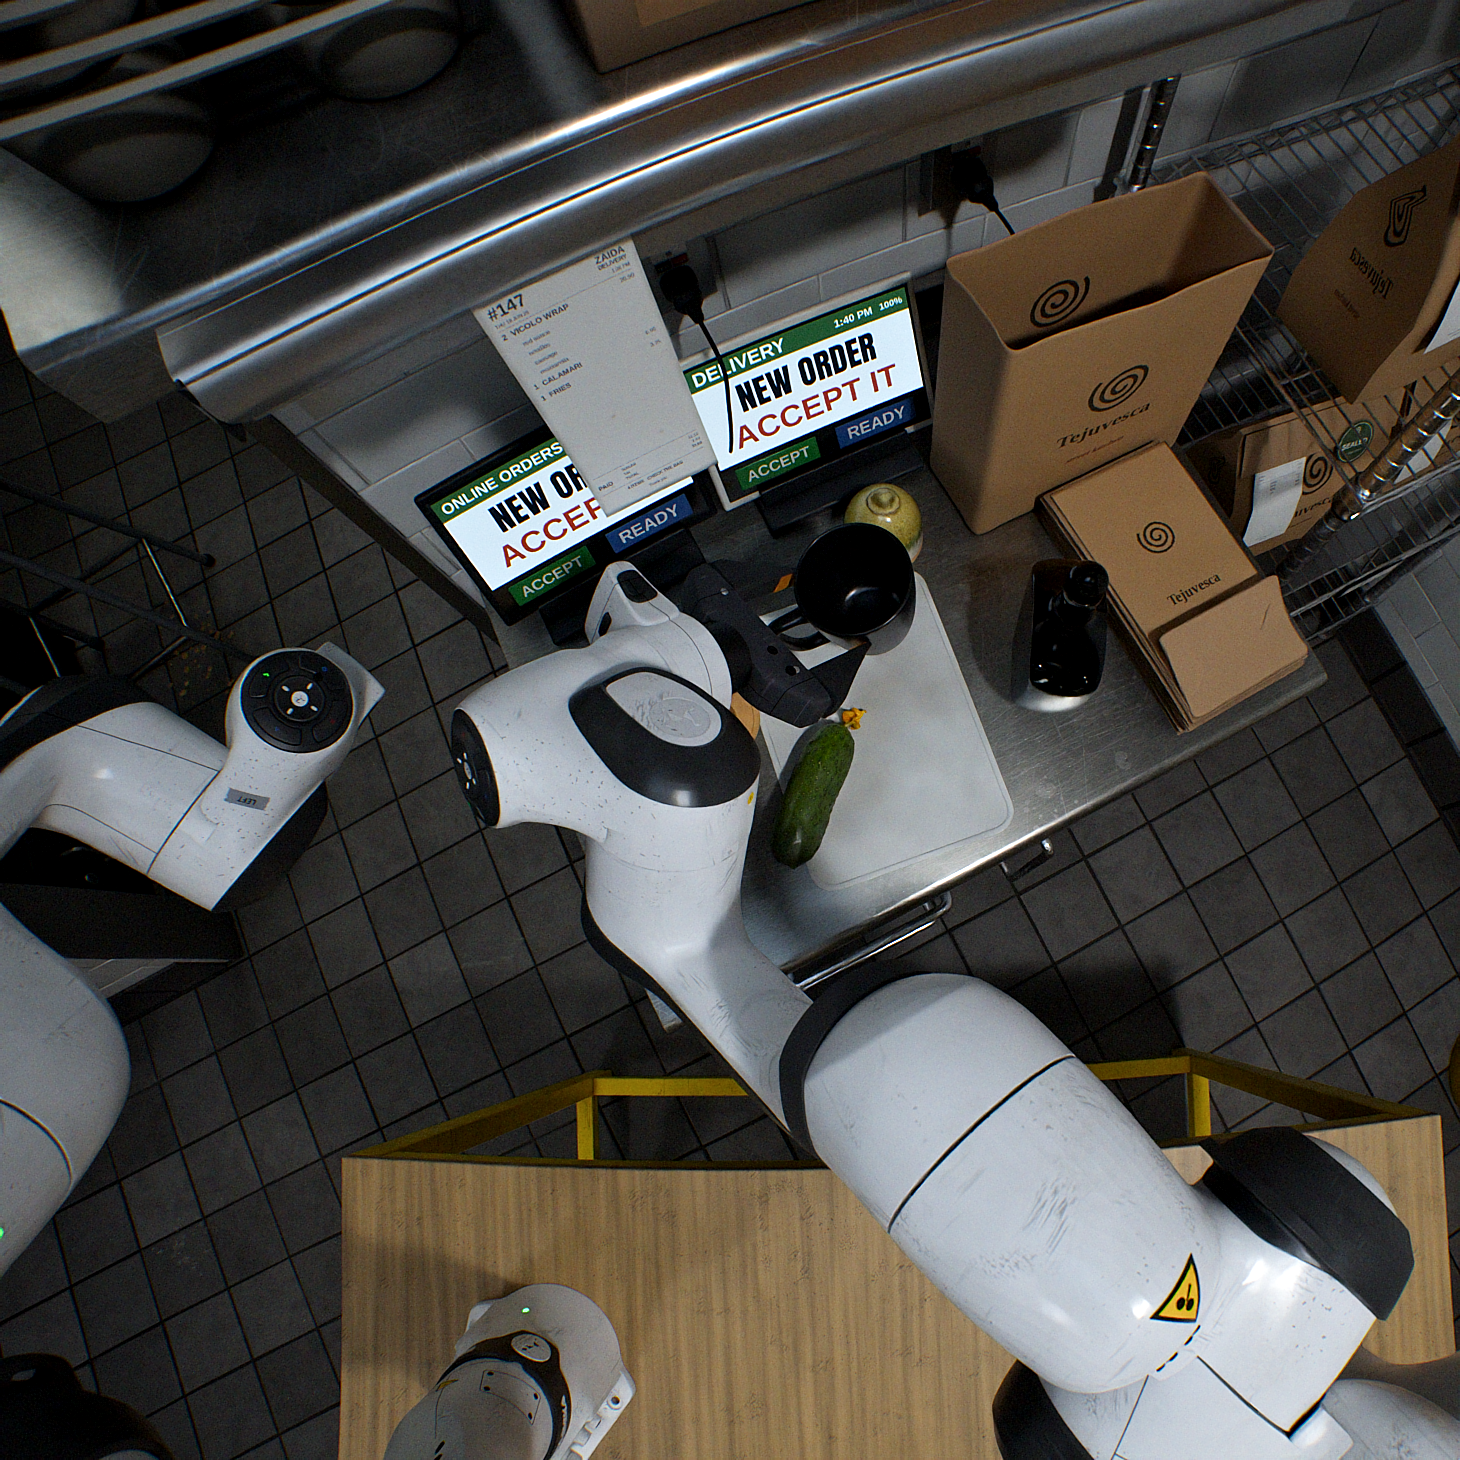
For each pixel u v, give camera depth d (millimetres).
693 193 319
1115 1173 301
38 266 283
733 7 301
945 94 326
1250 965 1712
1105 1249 283
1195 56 392
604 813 442
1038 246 654
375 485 783
